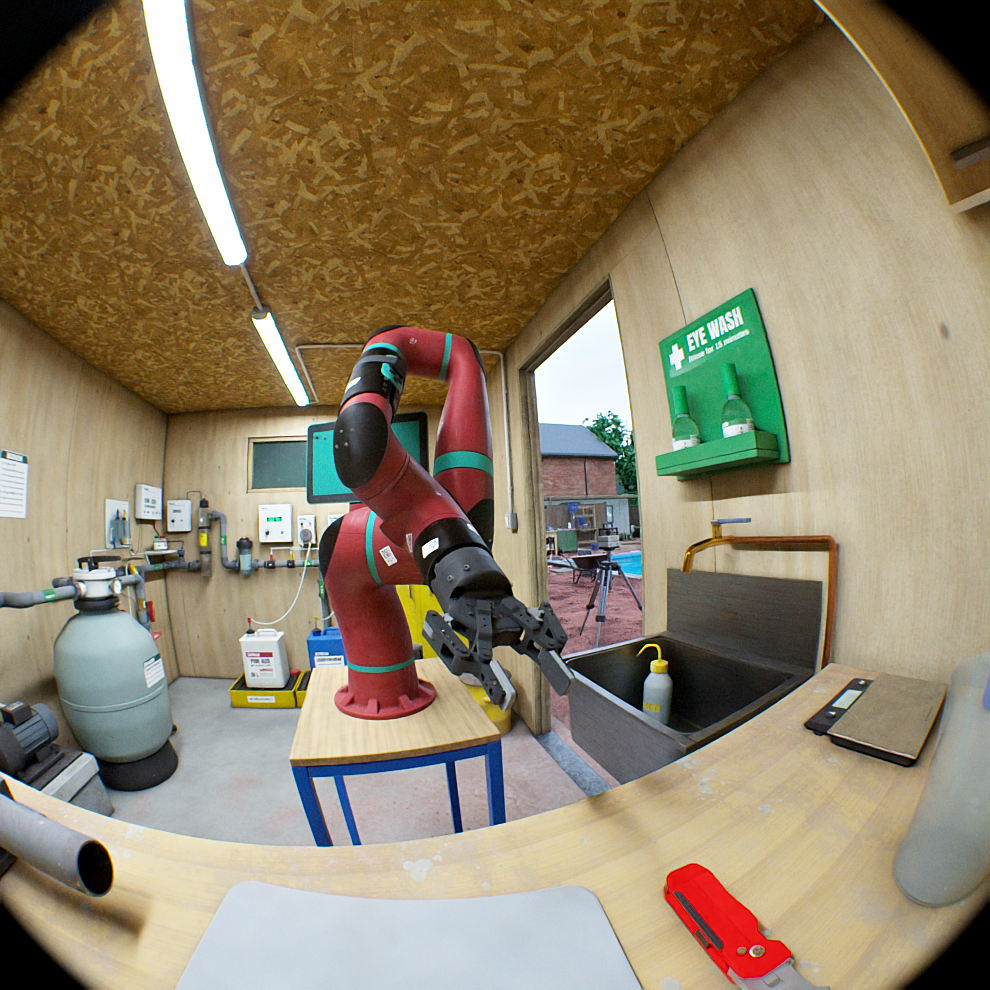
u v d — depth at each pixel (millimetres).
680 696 821
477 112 633
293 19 256
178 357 1615
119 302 982
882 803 149
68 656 826
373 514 591
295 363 2035
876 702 280
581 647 3363
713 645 784
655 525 1030
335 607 643
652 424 1023
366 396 471
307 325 1636
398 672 656
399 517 455
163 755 1109
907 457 371
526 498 1942
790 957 63
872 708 274
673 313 888
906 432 369
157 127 374
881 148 222
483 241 1192
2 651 579
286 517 2628
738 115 480
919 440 346
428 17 335
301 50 349
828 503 531
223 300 1259
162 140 423
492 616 347
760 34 238
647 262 948
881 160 238
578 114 632
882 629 404
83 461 1351
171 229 760
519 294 1568
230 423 2592
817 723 307
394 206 967
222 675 2415
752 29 234
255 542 2611
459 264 1326
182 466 2439
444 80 522
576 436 25166
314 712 605
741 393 705
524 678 2021
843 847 132
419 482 459
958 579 275
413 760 507
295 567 2630
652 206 871
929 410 321
